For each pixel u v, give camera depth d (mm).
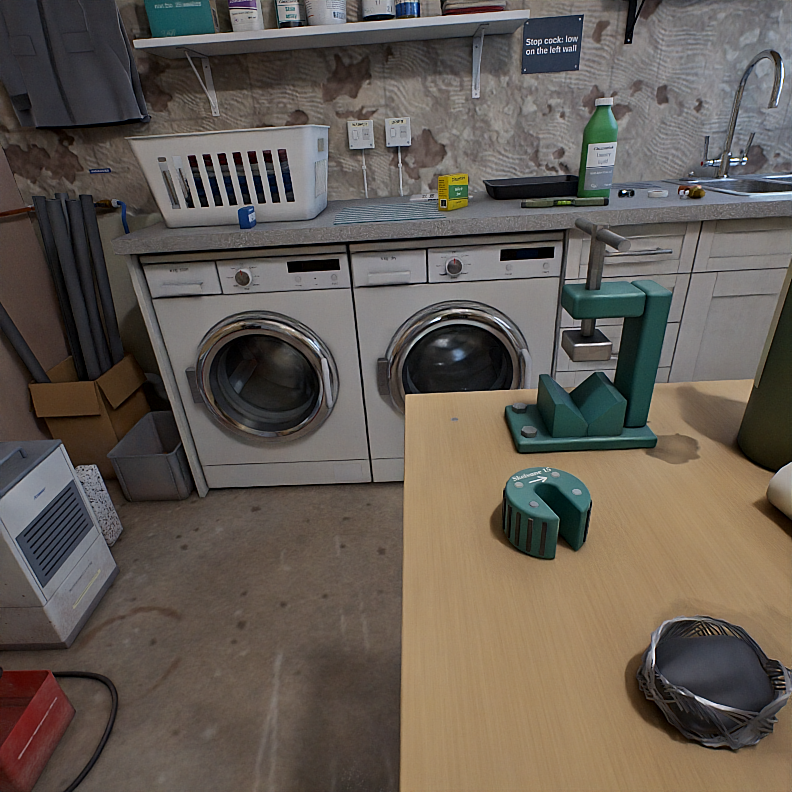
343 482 1797
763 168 1790
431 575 324
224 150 1338
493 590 311
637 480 397
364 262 1420
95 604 1388
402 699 255
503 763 226
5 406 1765
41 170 1838
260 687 1159
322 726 1074
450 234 1316
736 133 1741
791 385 365
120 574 1496
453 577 322
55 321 2027
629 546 336
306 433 1649
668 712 233
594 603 298
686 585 306
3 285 1779
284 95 1710
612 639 277
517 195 1565
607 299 387
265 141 1324
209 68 1671
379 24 1416
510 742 234
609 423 428
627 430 440
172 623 1330
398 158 1788
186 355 1571
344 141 1774
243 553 1542
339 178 1831
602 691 252
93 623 1345
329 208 1658
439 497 393
